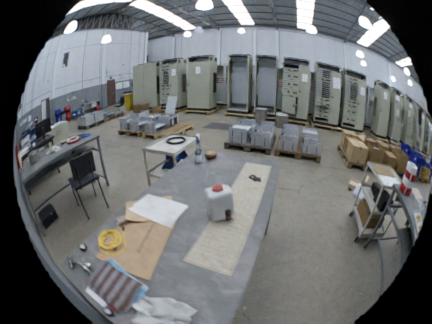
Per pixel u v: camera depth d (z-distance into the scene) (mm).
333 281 1223
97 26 8457
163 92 8160
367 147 3358
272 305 1130
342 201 2410
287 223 2112
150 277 608
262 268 1536
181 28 16517
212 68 7344
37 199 1894
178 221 959
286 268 1504
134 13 10778
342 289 1086
